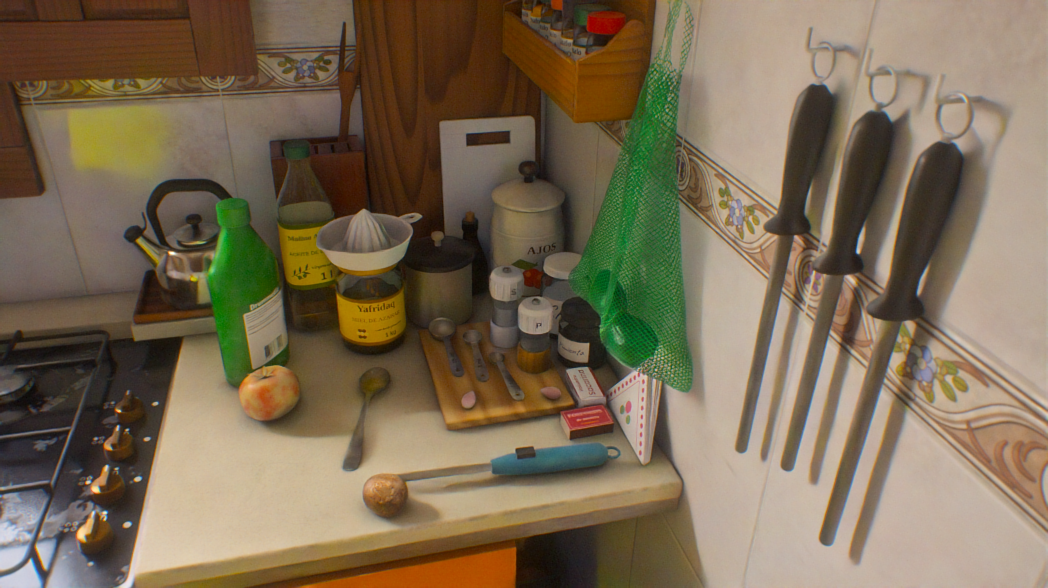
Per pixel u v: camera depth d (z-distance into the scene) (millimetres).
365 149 1244
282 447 968
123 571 835
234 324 1014
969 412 493
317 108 1232
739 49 709
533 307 1045
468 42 1213
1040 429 444
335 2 1165
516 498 897
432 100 1235
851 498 619
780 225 626
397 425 1006
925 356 525
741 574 813
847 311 599
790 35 632
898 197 533
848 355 603
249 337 1031
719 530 852
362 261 1051
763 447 742
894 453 565
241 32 1060
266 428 999
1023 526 463
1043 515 449
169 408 1033
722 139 755
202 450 962
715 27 746
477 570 910
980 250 471
